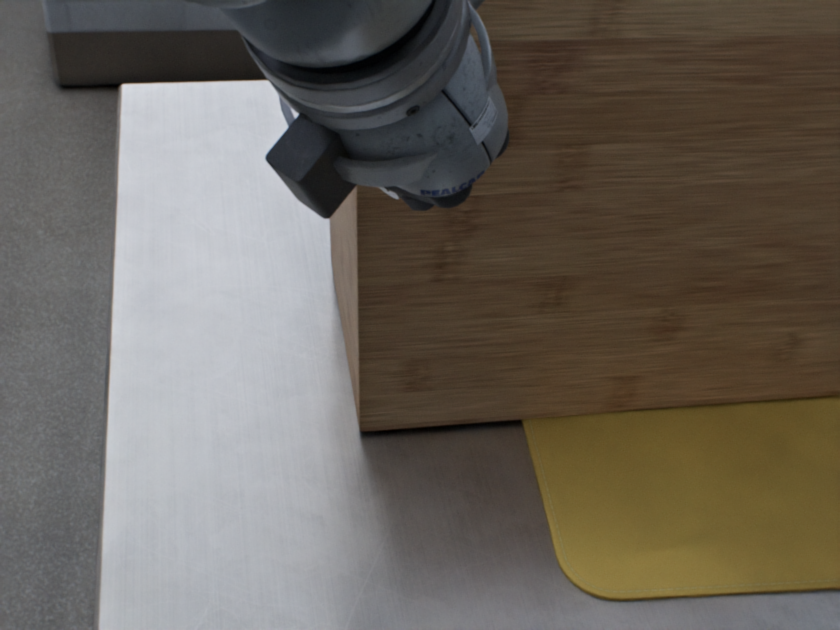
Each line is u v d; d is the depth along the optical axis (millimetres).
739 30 440
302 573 511
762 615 511
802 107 473
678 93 457
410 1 248
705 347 576
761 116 473
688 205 503
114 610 489
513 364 561
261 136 803
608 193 490
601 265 521
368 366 545
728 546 538
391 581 511
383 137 303
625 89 452
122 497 538
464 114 305
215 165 770
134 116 812
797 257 539
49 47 2518
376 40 254
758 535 545
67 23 2476
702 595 516
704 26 436
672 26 434
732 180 496
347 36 246
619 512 550
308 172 306
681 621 506
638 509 552
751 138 481
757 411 613
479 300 525
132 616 487
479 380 566
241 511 537
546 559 527
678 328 562
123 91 839
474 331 539
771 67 456
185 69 2604
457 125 305
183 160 772
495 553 528
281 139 310
